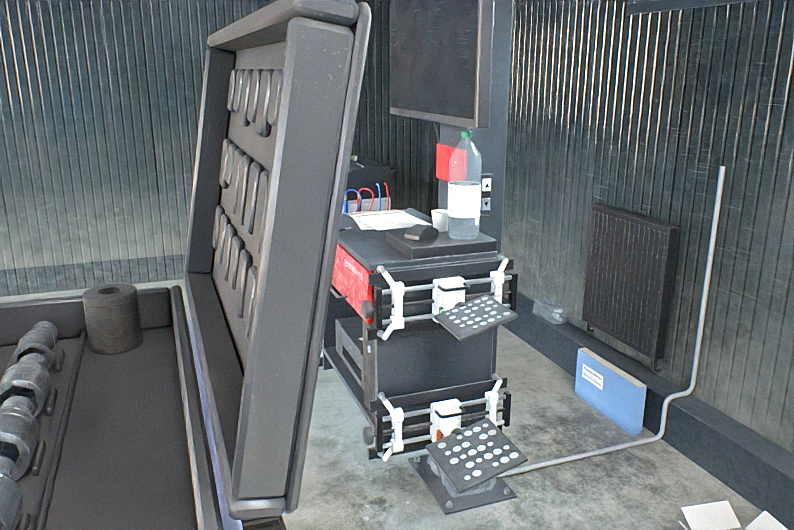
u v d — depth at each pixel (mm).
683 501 2496
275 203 300
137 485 443
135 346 661
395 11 2356
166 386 582
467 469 1778
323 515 2408
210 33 4741
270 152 462
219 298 652
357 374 2356
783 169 2381
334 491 2545
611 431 2980
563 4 3517
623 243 3111
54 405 549
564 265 3736
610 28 3184
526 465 2719
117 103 4646
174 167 4889
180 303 660
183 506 422
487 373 2120
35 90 4450
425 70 2155
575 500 2499
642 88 3017
